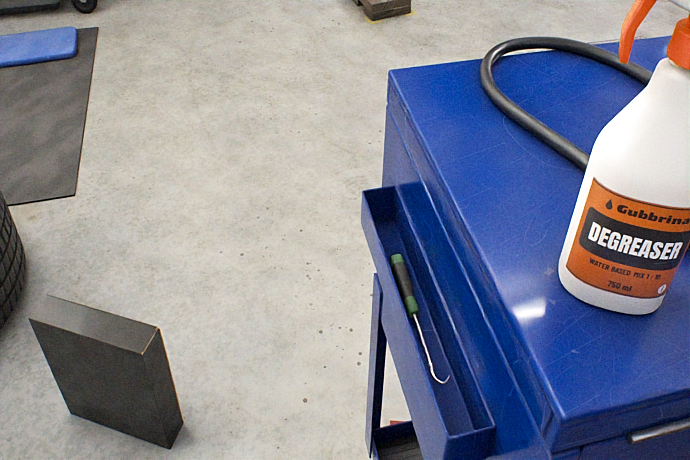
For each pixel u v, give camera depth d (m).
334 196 2.104
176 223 1.997
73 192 2.087
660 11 3.179
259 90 2.575
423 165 0.681
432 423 0.594
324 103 2.514
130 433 1.464
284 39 2.896
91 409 1.456
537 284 0.525
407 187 0.753
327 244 1.940
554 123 0.697
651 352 0.477
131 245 1.923
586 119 0.704
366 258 1.900
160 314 1.733
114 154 2.250
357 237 1.965
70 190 2.094
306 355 1.644
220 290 1.799
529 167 0.639
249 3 3.165
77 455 1.436
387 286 0.712
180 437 1.472
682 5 0.376
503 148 0.662
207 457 1.438
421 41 2.905
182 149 2.278
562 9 3.177
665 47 0.830
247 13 3.083
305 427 1.496
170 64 2.715
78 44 2.816
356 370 1.613
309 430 1.491
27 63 2.675
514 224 0.577
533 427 0.485
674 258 0.464
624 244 0.463
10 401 1.533
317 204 2.074
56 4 3.059
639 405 0.451
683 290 0.523
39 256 1.883
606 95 0.741
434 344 0.682
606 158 0.442
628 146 0.429
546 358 0.472
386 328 0.966
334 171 2.201
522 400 0.500
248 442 1.466
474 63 0.791
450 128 0.687
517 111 0.688
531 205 0.597
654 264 0.466
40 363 1.612
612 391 0.452
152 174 2.172
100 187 2.117
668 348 0.480
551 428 0.455
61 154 2.234
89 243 1.926
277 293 1.795
